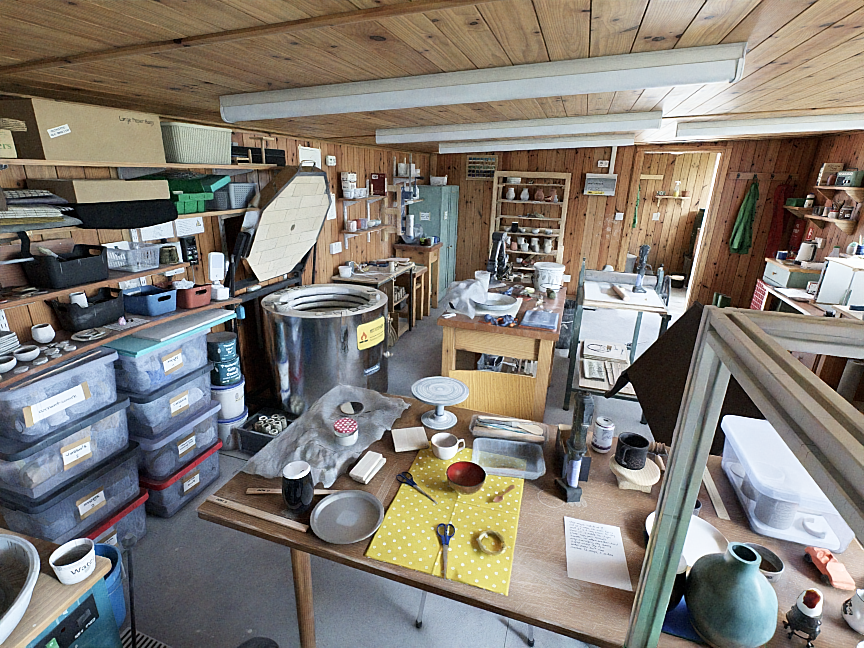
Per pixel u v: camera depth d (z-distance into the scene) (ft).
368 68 4.565
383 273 13.607
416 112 7.643
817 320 1.867
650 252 25.410
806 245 14.031
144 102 6.103
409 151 17.649
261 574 6.291
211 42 3.473
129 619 5.621
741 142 16.235
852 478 0.921
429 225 18.085
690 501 2.192
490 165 19.206
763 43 4.033
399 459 4.910
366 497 4.287
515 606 3.281
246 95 5.645
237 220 9.229
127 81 4.859
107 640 4.341
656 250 25.280
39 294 5.276
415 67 4.573
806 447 1.103
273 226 8.726
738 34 3.750
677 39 3.849
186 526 7.087
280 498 4.284
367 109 5.250
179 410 7.111
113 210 5.753
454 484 4.261
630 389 10.586
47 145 4.978
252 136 9.334
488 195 19.666
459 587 3.419
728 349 1.720
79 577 4.014
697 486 2.158
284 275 10.894
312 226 10.144
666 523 2.266
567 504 4.311
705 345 1.955
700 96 6.773
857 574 3.630
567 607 3.285
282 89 5.470
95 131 5.442
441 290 19.336
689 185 23.828
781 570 3.578
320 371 8.763
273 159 9.320
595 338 15.756
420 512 4.154
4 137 4.606
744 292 17.641
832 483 0.982
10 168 5.476
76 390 5.580
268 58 4.102
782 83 5.921
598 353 12.354
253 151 8.733
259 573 6.305
